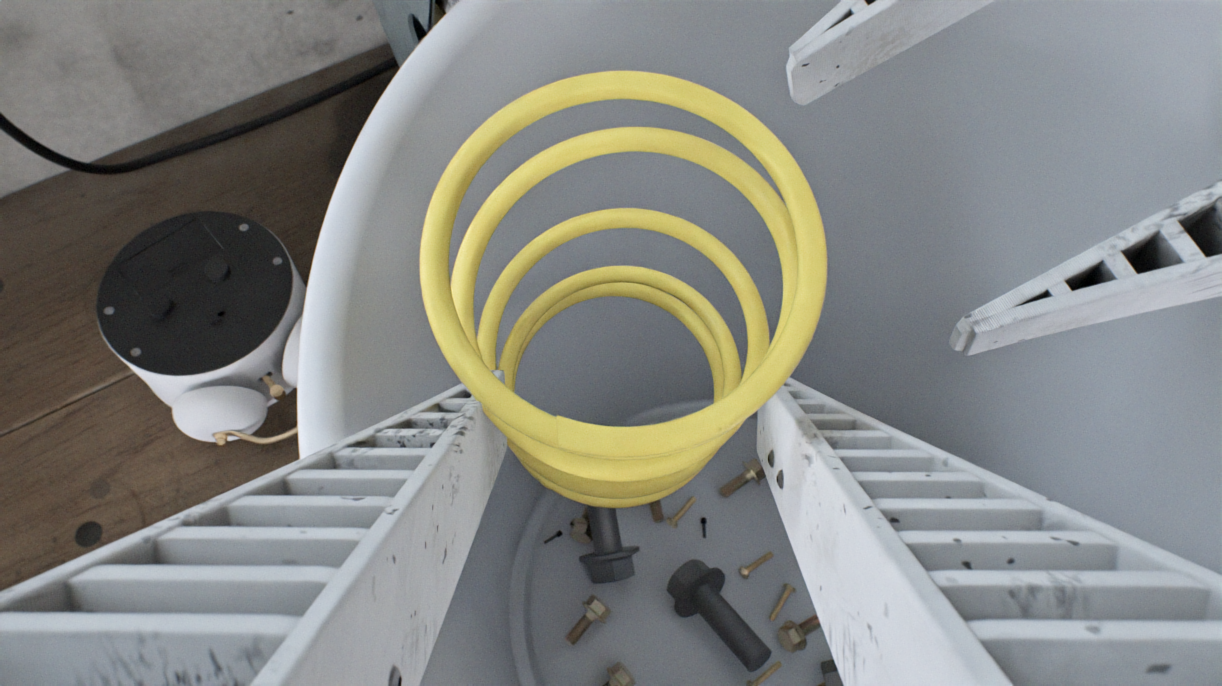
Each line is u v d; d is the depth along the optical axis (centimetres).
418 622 11.1
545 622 49.7
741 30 28.9
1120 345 34.6
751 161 35.5
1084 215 32.9
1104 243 15.3
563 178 30.0
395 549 10.0
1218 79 26.6
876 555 9.6
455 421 14.5
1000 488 11.3
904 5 17.6
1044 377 39.0
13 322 56.3
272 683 6.8
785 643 49.1
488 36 21.7
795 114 33.3
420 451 12.9
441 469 12.4
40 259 58.4
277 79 65.5
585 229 19.3
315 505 10.7
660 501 53.2
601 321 41.8
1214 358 30.9
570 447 12.4
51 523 51.0
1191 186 29.1
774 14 28.7
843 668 11.1
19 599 8.3
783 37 29.7
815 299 13.0
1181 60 26.9
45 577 8.7
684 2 26.8
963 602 8.6
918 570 8.8
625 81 13.9
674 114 31.3
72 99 57.6
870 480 11.6
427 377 25.5
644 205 35.4
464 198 24.6
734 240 40.5
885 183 36.5
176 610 8.8
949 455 12.6
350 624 8.4
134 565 9.0
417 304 23.4
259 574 8.8
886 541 9.5
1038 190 33.4
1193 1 25.6
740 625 46.8
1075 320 16.3
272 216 61.0
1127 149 30.0
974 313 15.7
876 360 47.4
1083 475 38.6
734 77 30.8
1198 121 27.8
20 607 8.3
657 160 33.2
